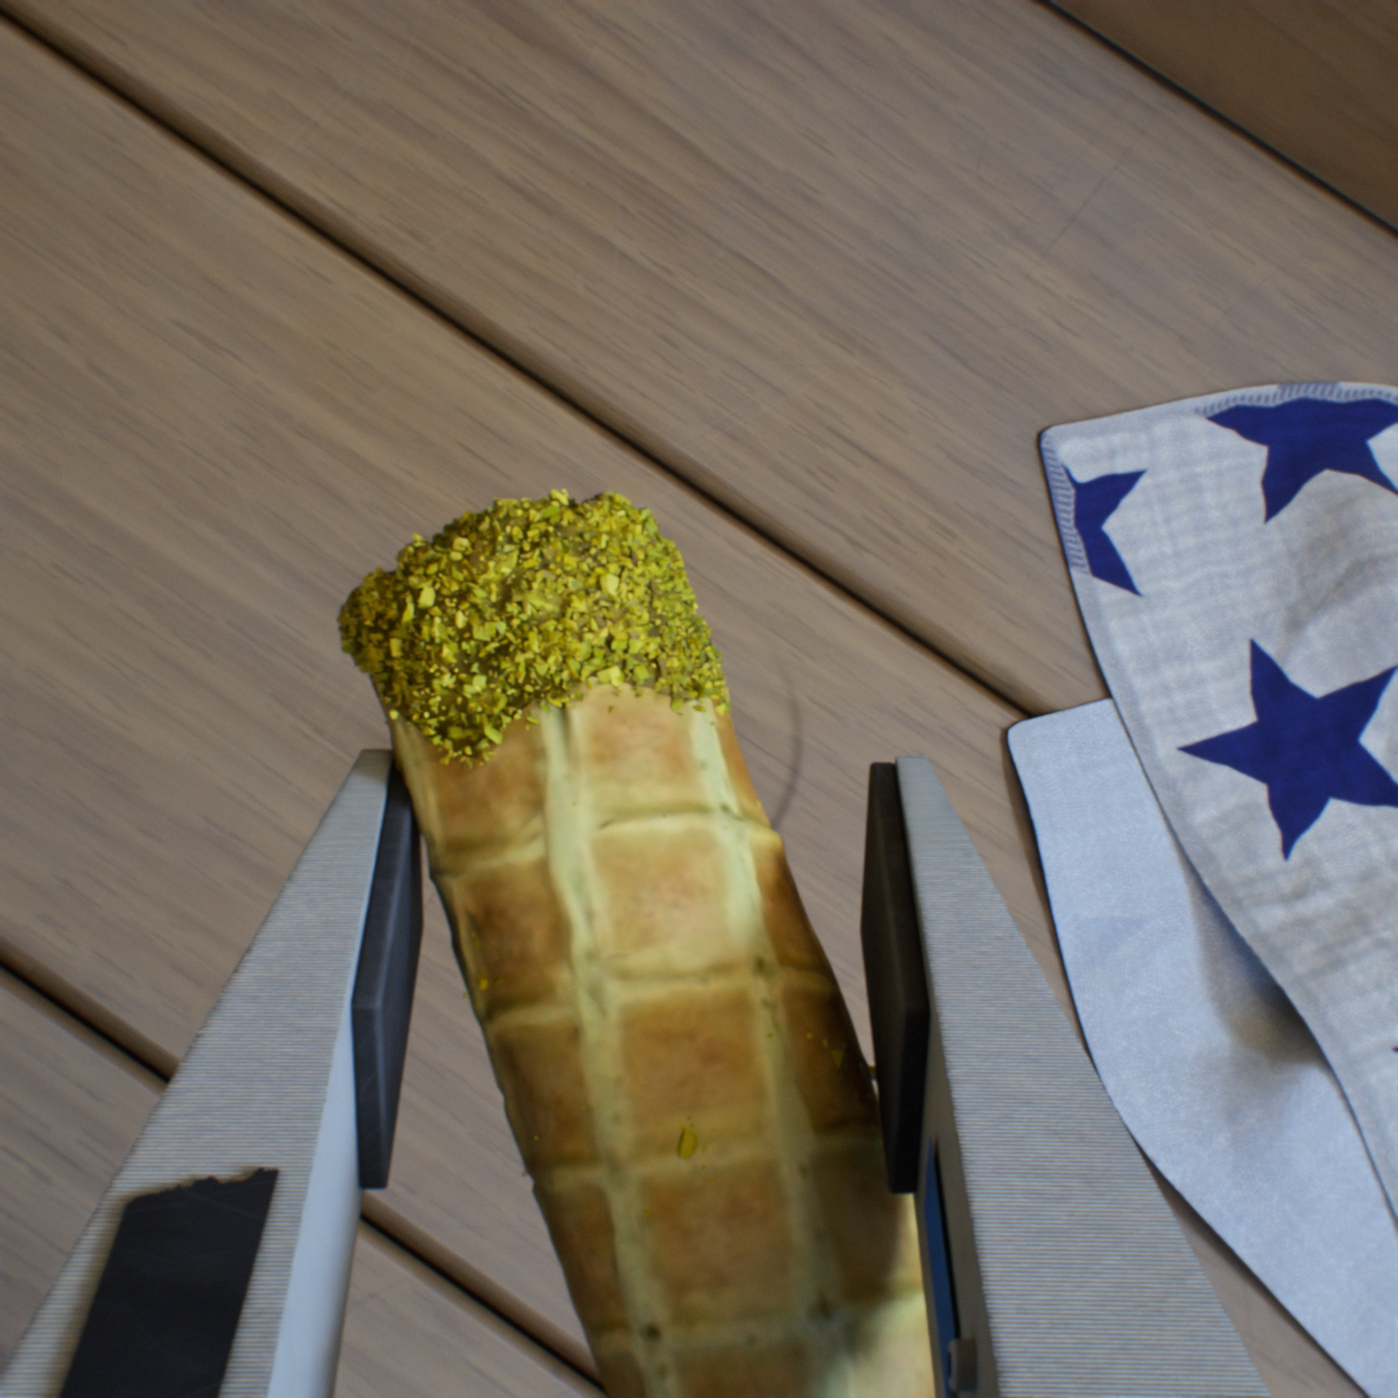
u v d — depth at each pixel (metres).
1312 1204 0.490
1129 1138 0.165
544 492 0.521
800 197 0.549
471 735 0.197
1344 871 0.513
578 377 0.530
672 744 0.197
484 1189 0.479
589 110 0.548
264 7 0.544
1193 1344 0.149
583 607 0.197
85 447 0.510
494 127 0.544
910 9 0.566
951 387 0.541
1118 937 0.509
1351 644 0.523
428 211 0.536
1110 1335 0.149
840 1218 0.190
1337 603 0.526
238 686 0.500
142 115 0.535
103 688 0.497
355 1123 0.185
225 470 0.513
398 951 0.193
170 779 0.493
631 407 0.529
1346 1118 0.488
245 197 0.531
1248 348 0.553
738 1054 0.191
